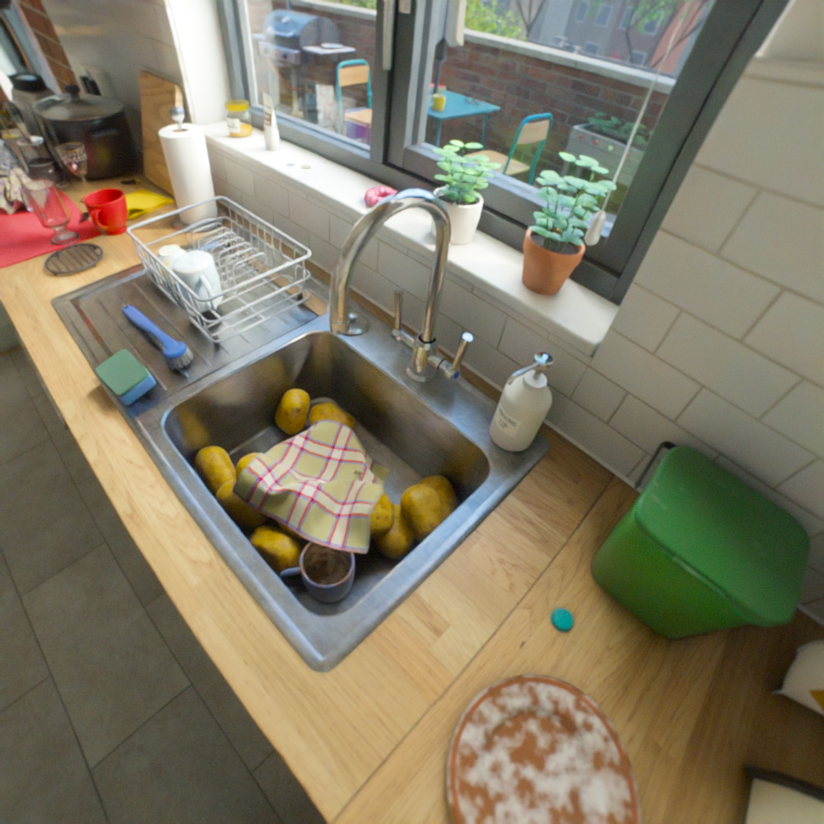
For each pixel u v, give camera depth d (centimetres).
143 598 132.4
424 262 77.0
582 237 67.3
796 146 35.0
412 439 83.6
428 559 57.7
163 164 119.3
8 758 103.7
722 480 49.0
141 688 115.8
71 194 120.5
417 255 77.3
